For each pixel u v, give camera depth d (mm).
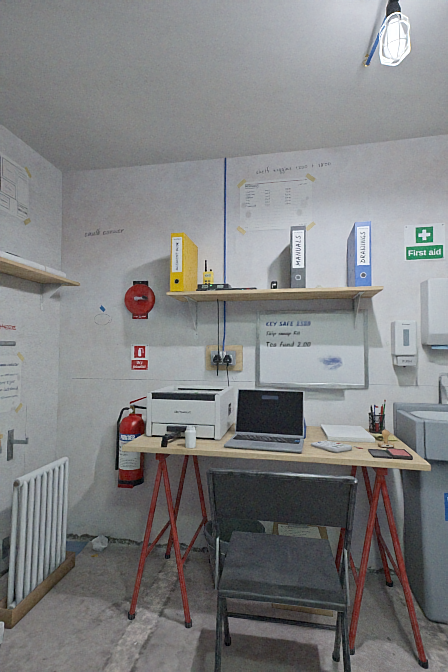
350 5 1332
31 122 2001
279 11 1351
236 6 1333
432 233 2077
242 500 1178
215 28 1419
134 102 1827
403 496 2002
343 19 1384
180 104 1837
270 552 1387
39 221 2304
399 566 1502
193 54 1538
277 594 1152
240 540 1471
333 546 2107
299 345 2177
